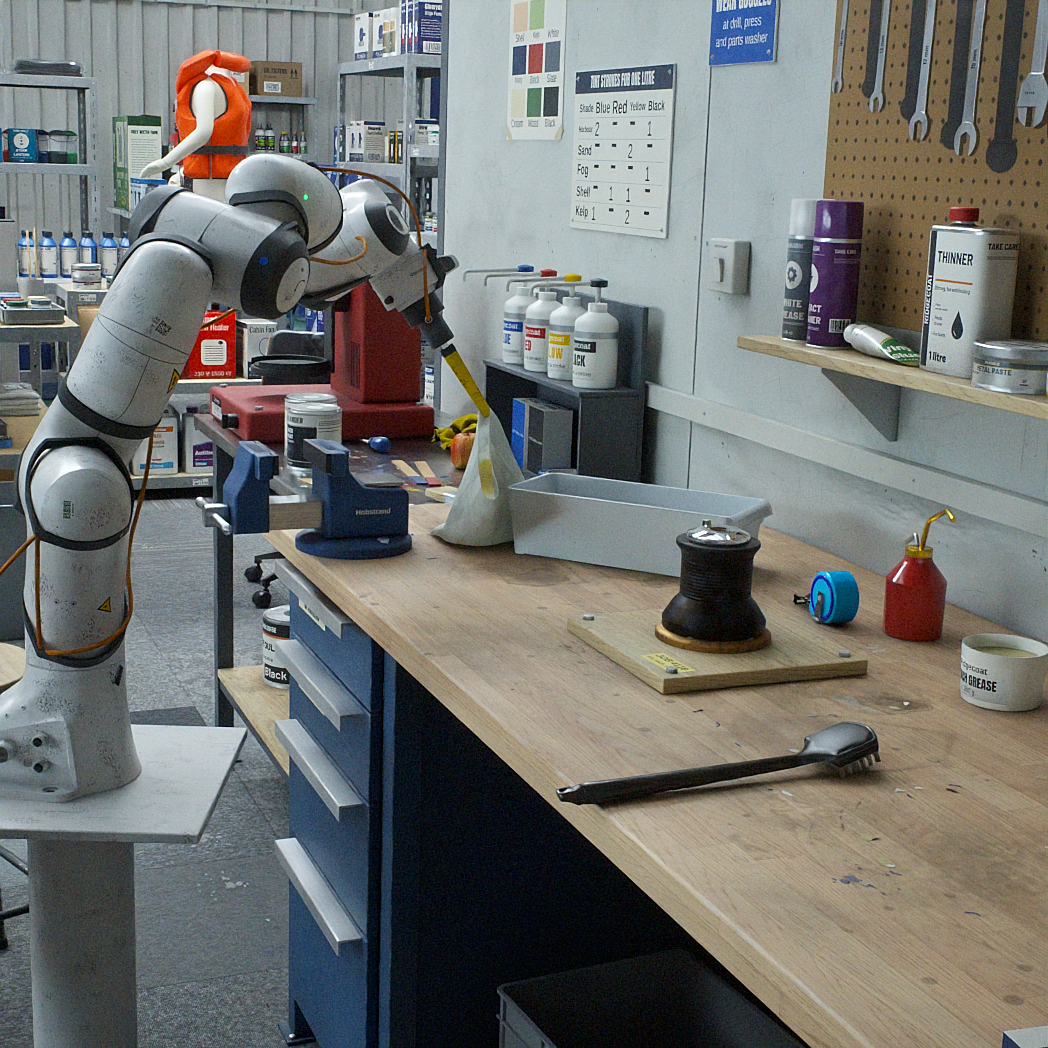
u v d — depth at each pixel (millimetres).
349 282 2274
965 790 1542
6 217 13098
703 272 2822
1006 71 2033
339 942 2307
